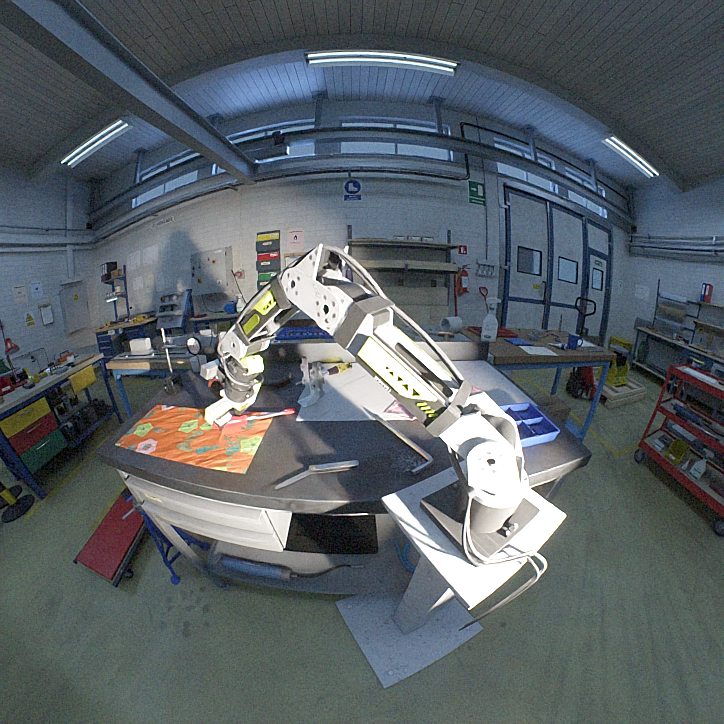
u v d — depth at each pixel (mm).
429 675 370
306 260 296
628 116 882
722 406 585
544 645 354
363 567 779
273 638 510
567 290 3327
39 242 1221
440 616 630
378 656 468
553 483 470
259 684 301
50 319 1725
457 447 268
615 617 312
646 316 2823
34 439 644
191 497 431
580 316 3492
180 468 403
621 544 620
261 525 457
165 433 502
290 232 2952
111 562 484
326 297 293
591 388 2169
